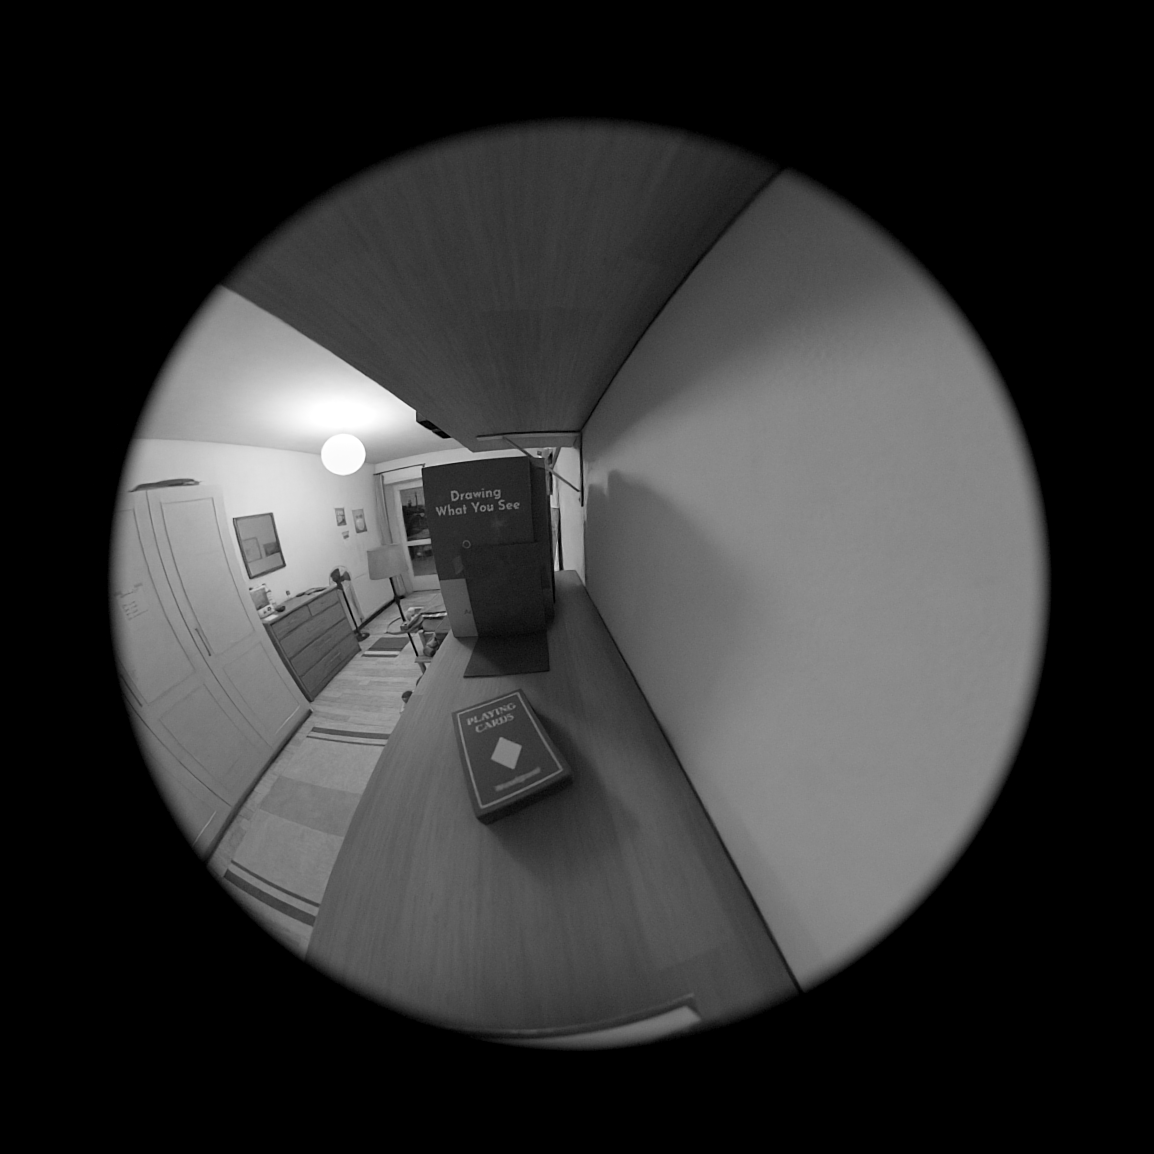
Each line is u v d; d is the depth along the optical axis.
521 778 0.113
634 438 0.175
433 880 0.056
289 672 1.090
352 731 1.092
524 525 0.265
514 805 0.099
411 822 0.084
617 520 0.246
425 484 0.226
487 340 0.117
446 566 0.265
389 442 2.067
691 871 0.064
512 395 0.218
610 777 0.127
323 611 1.551
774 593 0.070
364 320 0.061
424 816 0.090
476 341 0.116
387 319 0.068
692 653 0.127
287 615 1.128
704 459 0.099
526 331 0.114
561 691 0.210
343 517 2.208
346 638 1.823
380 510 2.877
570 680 0.225
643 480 0.172
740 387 0.065
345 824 0.533
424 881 0.054
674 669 0.148
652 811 0.102
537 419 0.306
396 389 0.150
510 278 0.065
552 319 0.103
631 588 0.223
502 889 0.059
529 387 0.204
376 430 1.642
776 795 0.056
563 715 0.182
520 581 0.283
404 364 0.118
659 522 0.156
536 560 0.277
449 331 0.098
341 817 0.556
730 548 0.092
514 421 0.305
